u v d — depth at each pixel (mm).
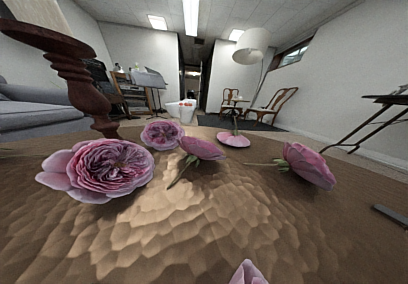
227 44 2068
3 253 72
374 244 92
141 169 139
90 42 1653
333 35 1323
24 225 87
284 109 1978
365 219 112
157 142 222
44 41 104
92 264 70
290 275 72
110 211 102
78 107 149
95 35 1730
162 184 138
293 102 1807
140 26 1807
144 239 84
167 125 233
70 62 125
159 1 1305
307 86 1597
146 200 116
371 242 93
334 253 84
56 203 106
